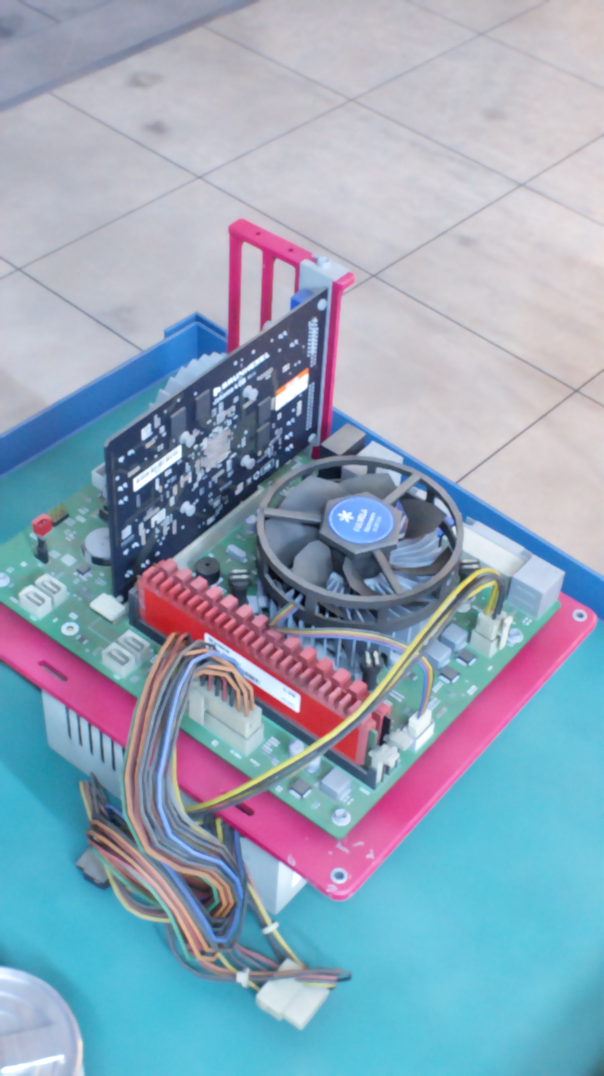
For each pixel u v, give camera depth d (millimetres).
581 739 772
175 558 698
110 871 678
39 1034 563
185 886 588
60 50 2856
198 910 587
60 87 2757
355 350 2238
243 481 719
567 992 670
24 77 2775
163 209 2483
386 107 2762
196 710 633
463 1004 663
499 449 2097
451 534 674
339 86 2810
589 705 788
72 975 664
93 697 661
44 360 2184
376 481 685
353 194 2545
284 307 2306
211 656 605
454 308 2326
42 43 2873
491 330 2291
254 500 732
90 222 2445
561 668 806
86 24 2937
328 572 655
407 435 2106
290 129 2688
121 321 2260
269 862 664
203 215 2476
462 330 2287
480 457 2081
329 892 598
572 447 2106
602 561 1947
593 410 2166
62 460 903
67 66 2813
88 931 679
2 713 765
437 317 2307
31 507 873
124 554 663
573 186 2599
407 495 693
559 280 2395
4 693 774
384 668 671
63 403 902
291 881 685
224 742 637
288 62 2867
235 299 744
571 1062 646
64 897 691
